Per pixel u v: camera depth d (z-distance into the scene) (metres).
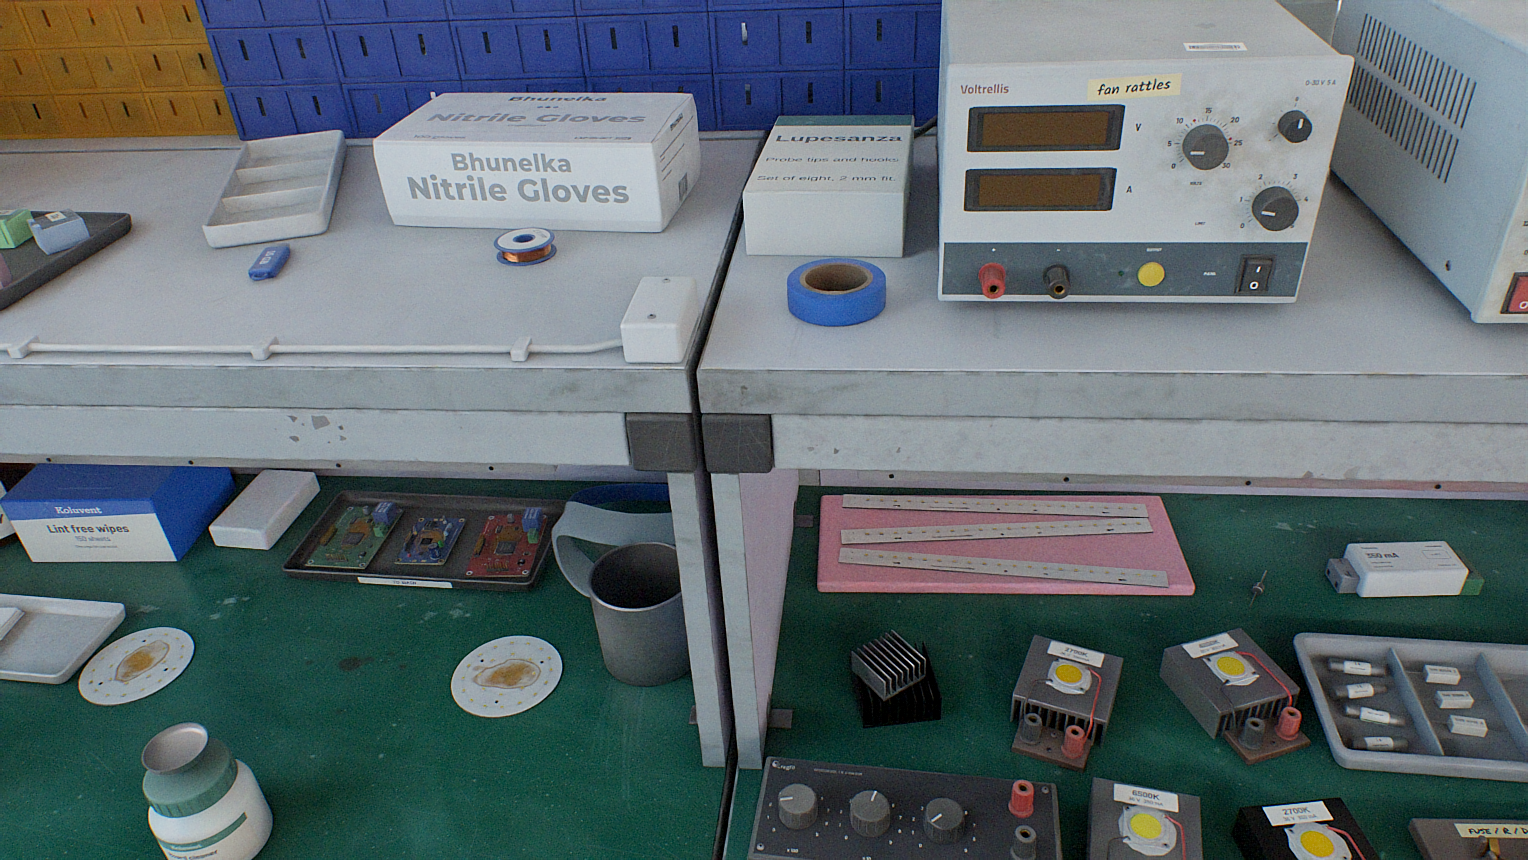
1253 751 0.773
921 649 0.884
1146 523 0.981
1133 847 0.688
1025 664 0.824
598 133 0.760
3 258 0.753
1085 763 0.775
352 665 0.906
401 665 0.903
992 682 0.850
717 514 0.663
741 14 0.914
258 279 0.734
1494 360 0.565
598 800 0.777
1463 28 0.596
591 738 0.825
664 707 0.847
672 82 0.955
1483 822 0.706
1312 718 0.802
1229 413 0.583
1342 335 0.596
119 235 0.818
